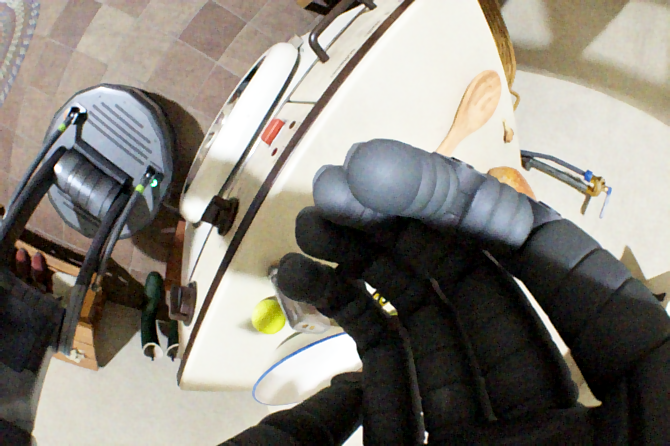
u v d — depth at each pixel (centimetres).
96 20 26.2
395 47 13.7
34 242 42.1
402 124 17.8
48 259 42.3
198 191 30.7
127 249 77.3
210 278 21.7
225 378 23.2
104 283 74.9
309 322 14.4
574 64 36.1
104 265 36.7
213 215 21.3
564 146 45.6
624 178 28.8
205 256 25.8
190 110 68.7
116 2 27.1
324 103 14.7
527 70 57.5
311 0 58.7
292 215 17.0
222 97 72.8
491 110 20.7
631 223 26.1
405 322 6.6
